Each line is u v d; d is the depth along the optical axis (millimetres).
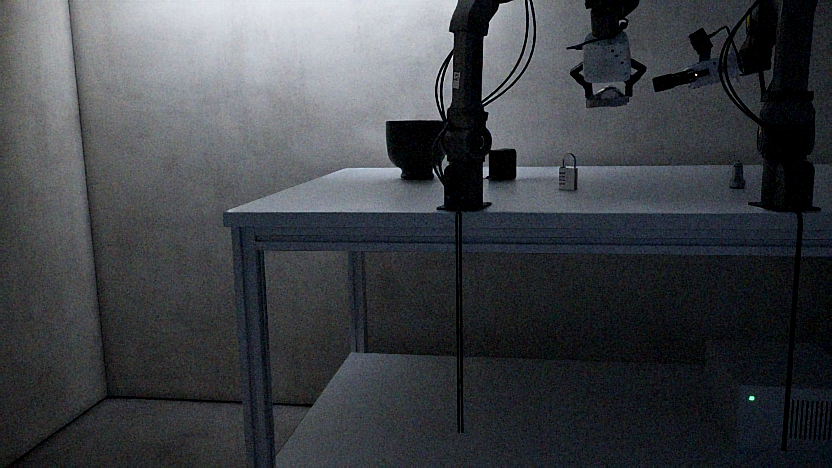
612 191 1564
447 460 1623
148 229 2499
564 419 1818
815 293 2194
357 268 2295
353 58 2286
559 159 2242
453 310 2380
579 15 2158
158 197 2472
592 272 2287
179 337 2554
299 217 1364
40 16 2264
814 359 1772
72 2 2397
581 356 2341
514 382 2066
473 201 1345
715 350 1850
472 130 1318
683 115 2163
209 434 2326
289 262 2440
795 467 1558
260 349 1436
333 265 2418
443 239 1347
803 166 1226
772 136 1243
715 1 2094
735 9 2090
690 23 2115
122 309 2570
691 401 1909
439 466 1597
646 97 2170
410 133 1833
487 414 1857
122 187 2487
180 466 2122
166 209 2476
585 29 2163
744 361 1769
